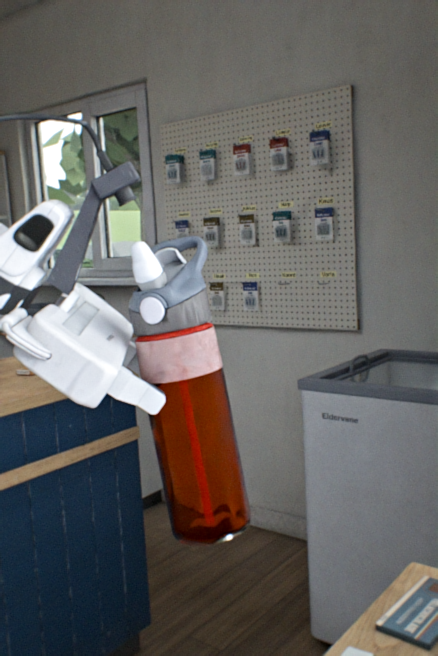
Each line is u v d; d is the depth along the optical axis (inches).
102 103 127.62
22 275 20.27
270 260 106.17
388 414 70.61
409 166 91.01
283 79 101.36
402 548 71.77
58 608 70.75
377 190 94.34
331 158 97.08
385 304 95.93
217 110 109.84
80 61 128.51
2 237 20.07
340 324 99.86
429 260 91.04
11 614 66.14
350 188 95.85
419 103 89.03
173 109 115.67
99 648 75.61
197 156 112.56
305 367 105.93
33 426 67.32
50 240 20.34
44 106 138.08
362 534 74.63
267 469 113.55
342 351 101.36
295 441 109.11
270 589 95.52
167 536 114.67
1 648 65.40
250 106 104.58
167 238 119.40
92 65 126.62
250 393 113.60
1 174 146.89
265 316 108.27
